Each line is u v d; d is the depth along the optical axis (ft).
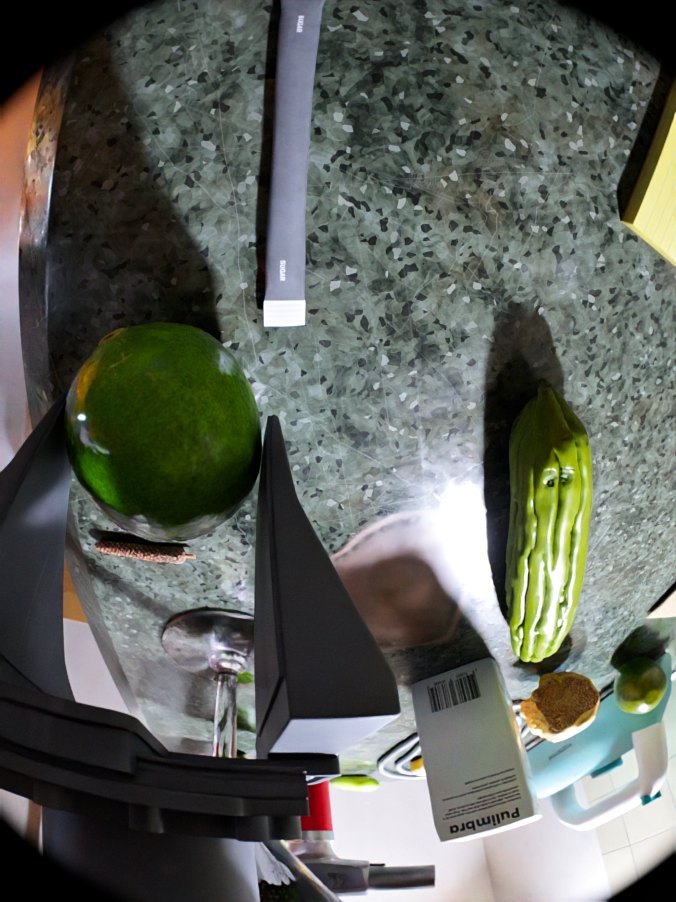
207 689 0.865
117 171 0.313
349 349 0.456
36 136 0.281
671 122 0.282
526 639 0.648
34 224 0.335
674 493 0.652
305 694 0.233
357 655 0.258
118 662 0.795
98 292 0.382
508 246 0.401
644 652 1.079
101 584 0.636
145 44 0.235
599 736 1.152
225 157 0.326
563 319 0.453
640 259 0.409
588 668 1.044
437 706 0.837
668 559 0.777
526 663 0.938
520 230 0.391
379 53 0.276
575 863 1.370
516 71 0.285
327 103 0.305
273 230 0.358
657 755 0.931
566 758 1.244
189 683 0.846
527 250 0.404
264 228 0.373
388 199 0.368
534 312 0.446
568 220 0.384
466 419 0.520
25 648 0.269
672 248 0.375
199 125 0.302
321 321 0.435
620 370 0.497
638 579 0.798
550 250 0.404
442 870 2.001
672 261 0.395
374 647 0.265
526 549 0.523
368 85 0.297
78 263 0.359
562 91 0.295
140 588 0.646
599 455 0.577
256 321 0.427
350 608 0.281
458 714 0.802
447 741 0.767
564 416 0.448
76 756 0.166
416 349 0.463
